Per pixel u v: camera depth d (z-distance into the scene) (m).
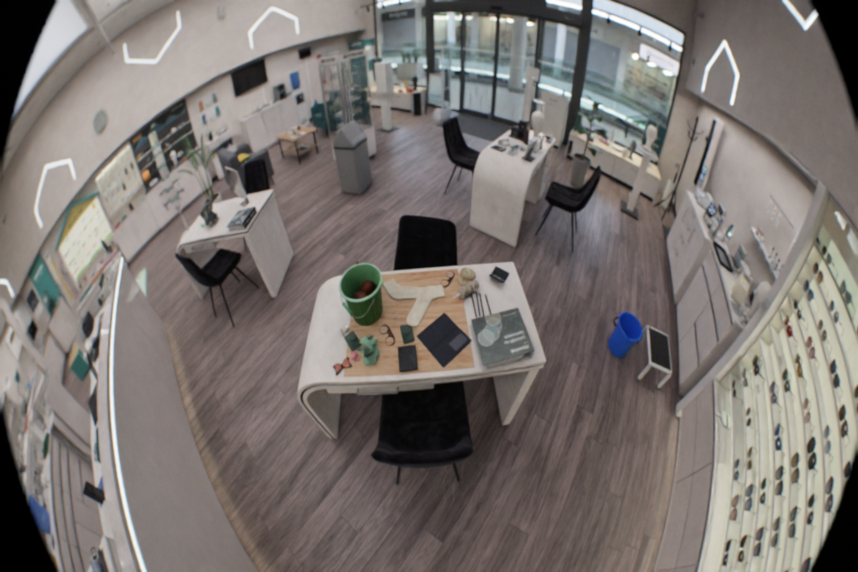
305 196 3.702
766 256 0.864
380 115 6.216
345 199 3.559
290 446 1.579
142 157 2.744
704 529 0.596
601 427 1.614
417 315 1.345
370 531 1.280
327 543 1.201
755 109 0.749
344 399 1.837
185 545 0.540
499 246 2.874
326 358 1.200
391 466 1.552
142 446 0.671
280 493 1.358
